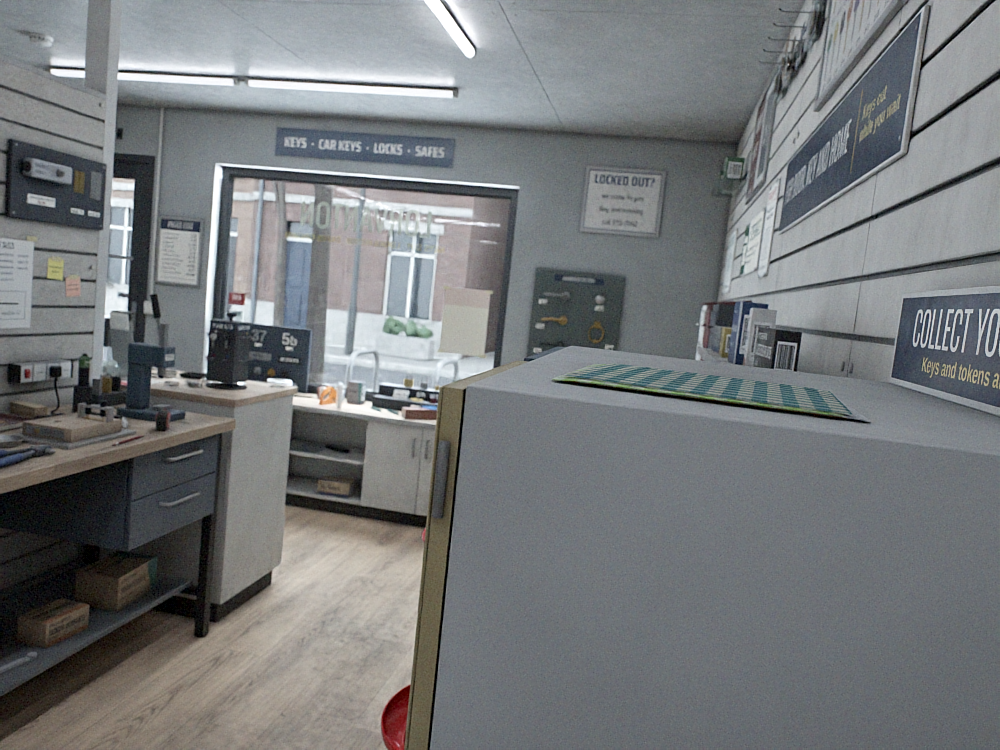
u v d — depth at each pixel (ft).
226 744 7.725
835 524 1.499
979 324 2.404
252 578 11.042
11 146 8.262
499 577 1.645
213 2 9.882
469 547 1.653
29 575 9.323
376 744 7.989
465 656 1.674
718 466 1.536
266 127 16.563
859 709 1.516
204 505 9.455
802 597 1.522
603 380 1.877
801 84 7.494
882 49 4.486
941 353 2.691
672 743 1.596
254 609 10.858
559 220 15.456
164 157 17.101
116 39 9.647
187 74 13.813
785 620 1.532
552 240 15.514
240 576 10.691
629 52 10.122
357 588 11.980
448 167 15.813
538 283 15.563
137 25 11.204
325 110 15.596
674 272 15.082
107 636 9.653
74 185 9.172
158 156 17.067
